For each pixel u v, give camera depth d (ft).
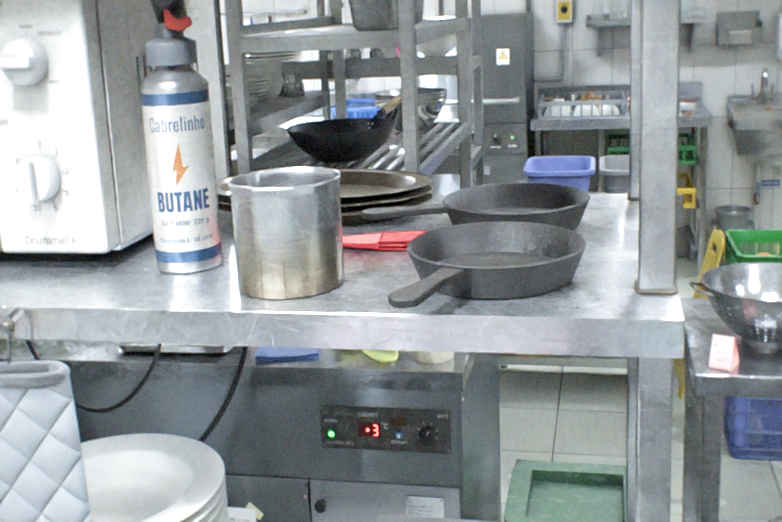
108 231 3.202
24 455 2.838
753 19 19.217
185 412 7.368
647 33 2.524
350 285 2.901
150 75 3.052
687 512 8.203
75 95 3.094
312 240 2.777
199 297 2.863
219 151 4.108
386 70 12.950
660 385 2.715
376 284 2.896
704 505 6.693
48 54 3.085
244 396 7.229
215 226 3.165
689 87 19.711
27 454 2.835
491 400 8.616
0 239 3.287
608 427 12.814
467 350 2.592
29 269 3.286
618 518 7.520
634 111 3.763
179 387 7.334
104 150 3.174
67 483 2.856
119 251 3.466
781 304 6.462
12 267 3.325
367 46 8.986
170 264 3.124
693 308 7.749
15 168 3.198
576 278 2.847
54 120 3.129
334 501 7.259
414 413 6.947
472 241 3.119
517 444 12.472
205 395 7.299
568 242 2.960
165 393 7.371
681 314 2.490
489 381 8.462
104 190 3.175
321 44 9.077
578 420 13.070
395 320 2.619
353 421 7.066
